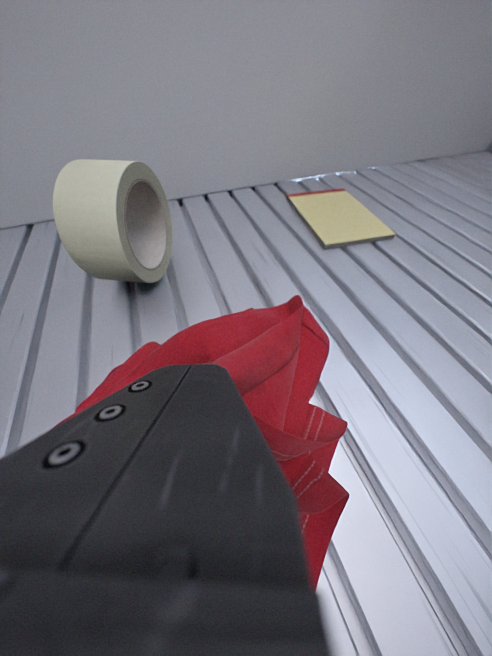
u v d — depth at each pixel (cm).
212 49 25.0
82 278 24.5
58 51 21.6
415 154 45.0
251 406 12.5
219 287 24.1
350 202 33.6
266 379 13.0
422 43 31.3
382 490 13.4
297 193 35.4
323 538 11.9
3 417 15.8
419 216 32.6
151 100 26.4
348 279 24.4
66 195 16.1
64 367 18.1
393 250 27.6
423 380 18.3
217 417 6.0
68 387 17.1
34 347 20.0
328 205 33.1
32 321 21.0
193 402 6.8
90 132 26.7
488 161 46.6
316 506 10.1
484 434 15.1
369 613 10.5
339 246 27.9
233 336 14.5
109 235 16.6
